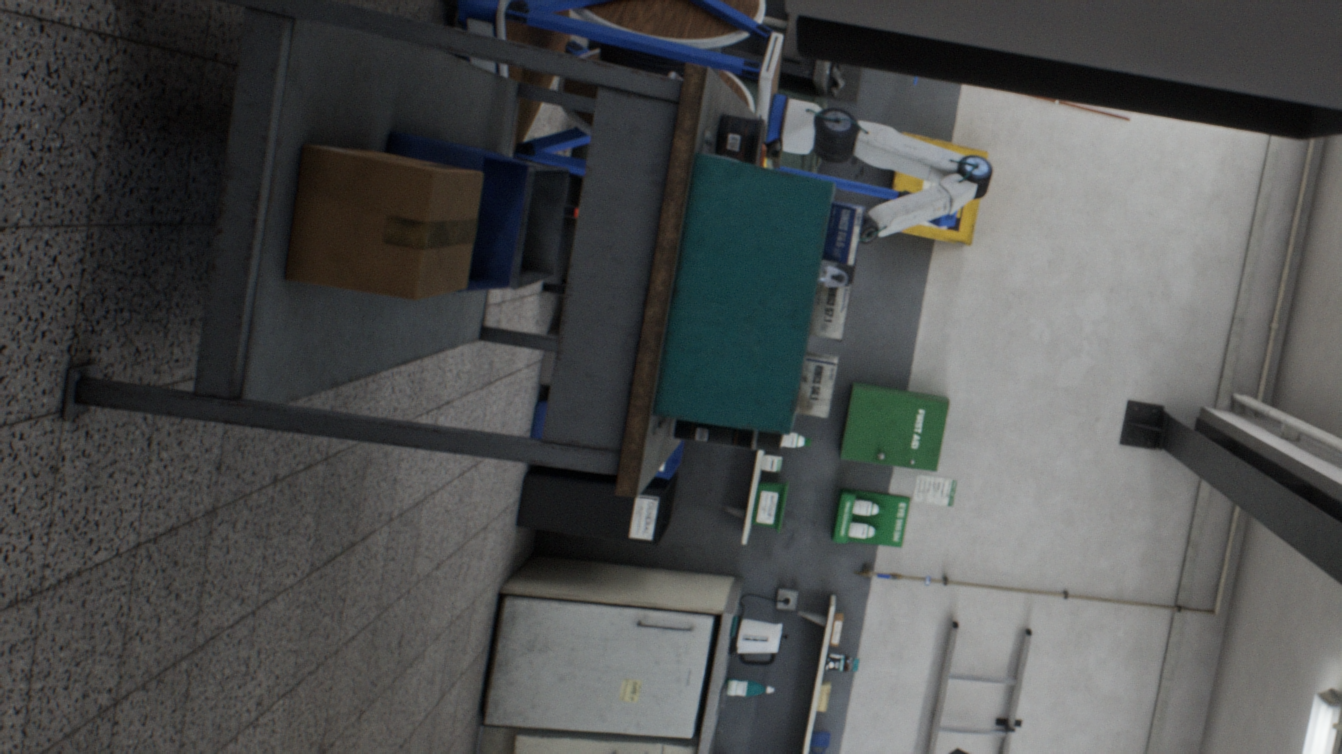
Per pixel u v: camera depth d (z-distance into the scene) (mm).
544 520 5486
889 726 6515
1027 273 6411
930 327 6306
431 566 4314
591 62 2220
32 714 2115
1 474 1922
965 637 6569
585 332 2279
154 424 2351
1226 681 6811
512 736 5537
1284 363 6784
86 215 2025
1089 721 6832
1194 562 6856
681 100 2242
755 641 5933
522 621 5385
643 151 2267
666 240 2265
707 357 2325
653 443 2406
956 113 6206
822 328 2435
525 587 5458
